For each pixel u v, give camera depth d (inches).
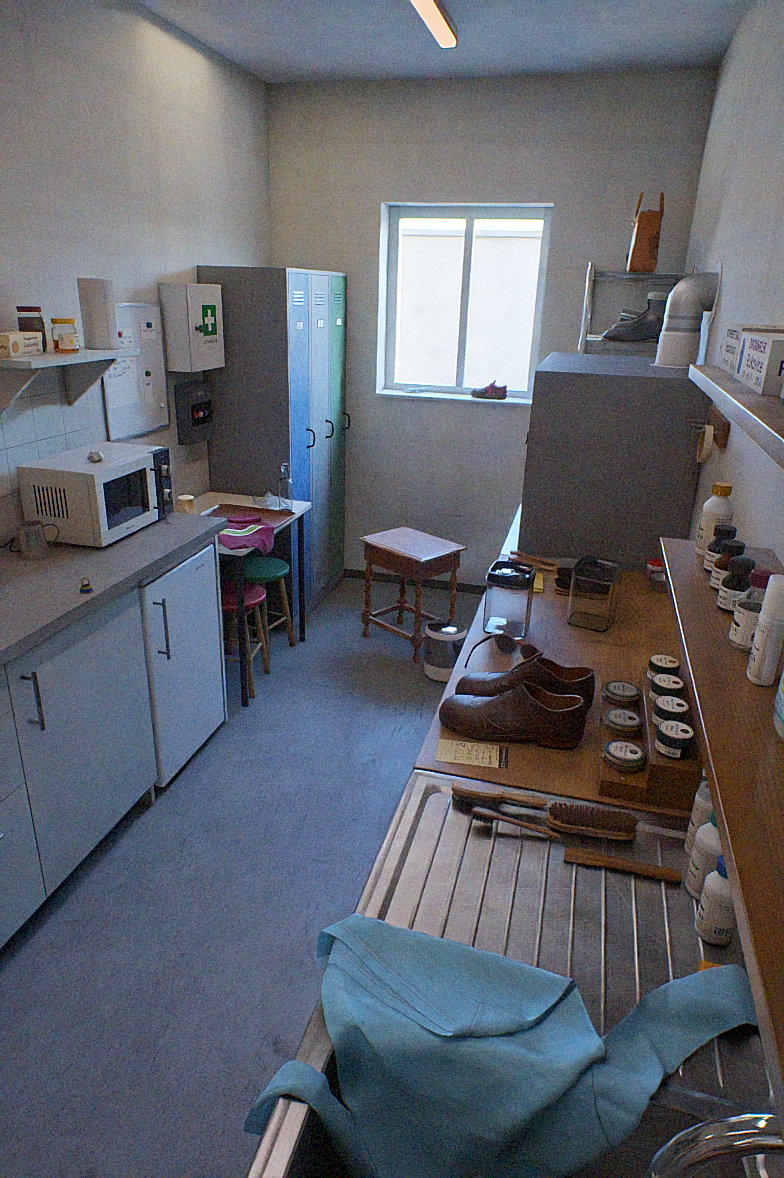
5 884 75.95
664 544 54.86
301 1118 32.12
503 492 170.55
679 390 90.10
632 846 48.89
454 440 169.27
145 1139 63.69
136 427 123.28
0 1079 68.05
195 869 93.15
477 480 171.14
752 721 32.15
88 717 86.02
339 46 128.16
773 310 64.47
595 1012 37.60
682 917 43.55
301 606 150.73
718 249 102.54
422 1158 36.09
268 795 107.09
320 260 163.00
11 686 73.21
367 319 164.83
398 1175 35.60
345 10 111.40
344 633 158.00
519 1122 34.05
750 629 37.75
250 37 125.05
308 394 149.16
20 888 78.27
